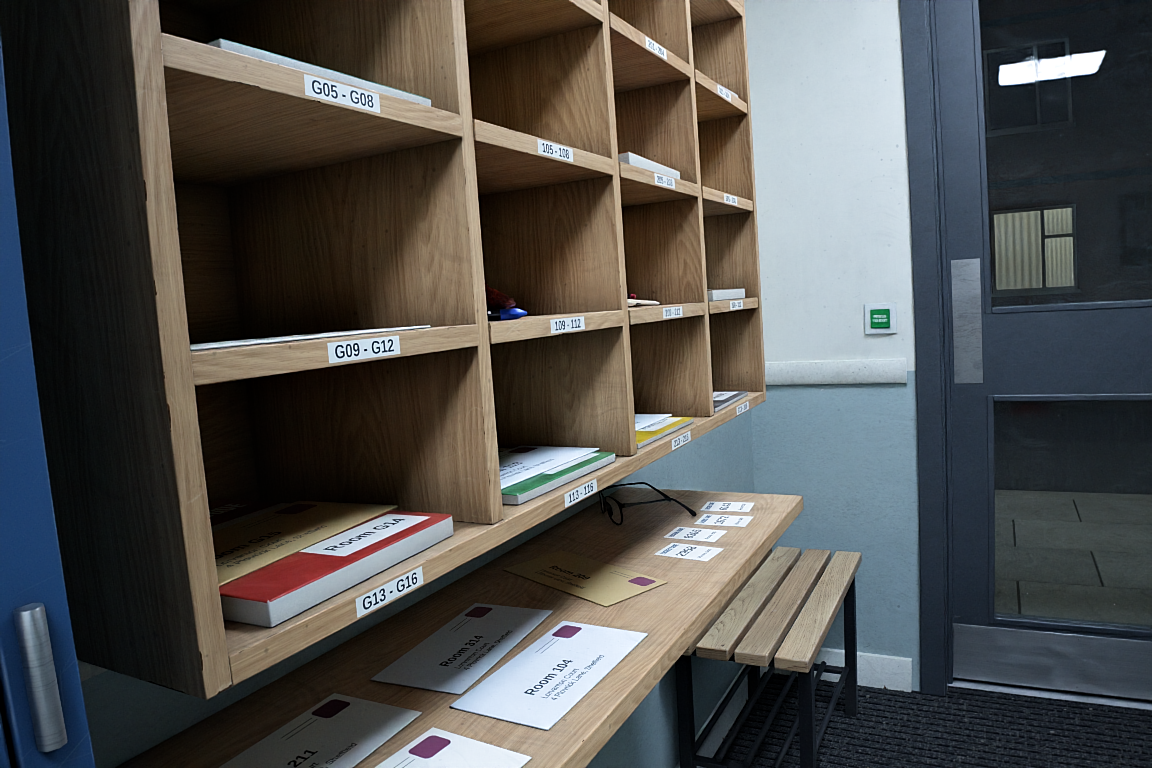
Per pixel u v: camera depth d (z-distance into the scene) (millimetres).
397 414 711
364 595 532
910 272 2178
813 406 2348
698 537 1233
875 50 2150
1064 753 1910
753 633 1746
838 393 2309
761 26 2287
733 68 1389
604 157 875
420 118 596
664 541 1228
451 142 650
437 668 834
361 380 727
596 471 861
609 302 919
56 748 206
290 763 664
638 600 993
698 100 1268
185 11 741
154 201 401
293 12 716
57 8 417
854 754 2005
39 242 448
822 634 1722
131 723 689
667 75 1112
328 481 762
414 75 660
